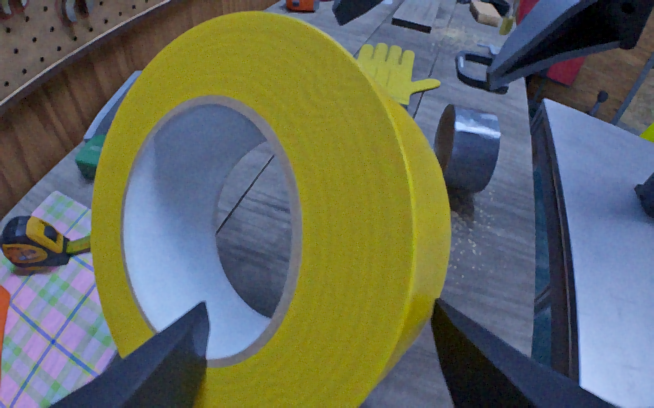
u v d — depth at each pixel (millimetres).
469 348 80
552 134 487
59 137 380
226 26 98
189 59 104
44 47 294
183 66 105
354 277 76
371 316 73
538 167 1883
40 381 215
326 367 77
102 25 359
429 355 278
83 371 229
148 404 61
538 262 1449
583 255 340
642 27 106
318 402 78
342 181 78
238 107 93
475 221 378
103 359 239
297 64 85
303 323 81
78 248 294
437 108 518
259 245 334
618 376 252
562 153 456
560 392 58
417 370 269
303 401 80
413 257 70
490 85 108
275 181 390
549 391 59
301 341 81
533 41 99
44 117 348
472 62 647
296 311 82
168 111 107
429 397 255
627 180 438
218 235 336
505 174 436
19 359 221
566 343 298
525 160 461
